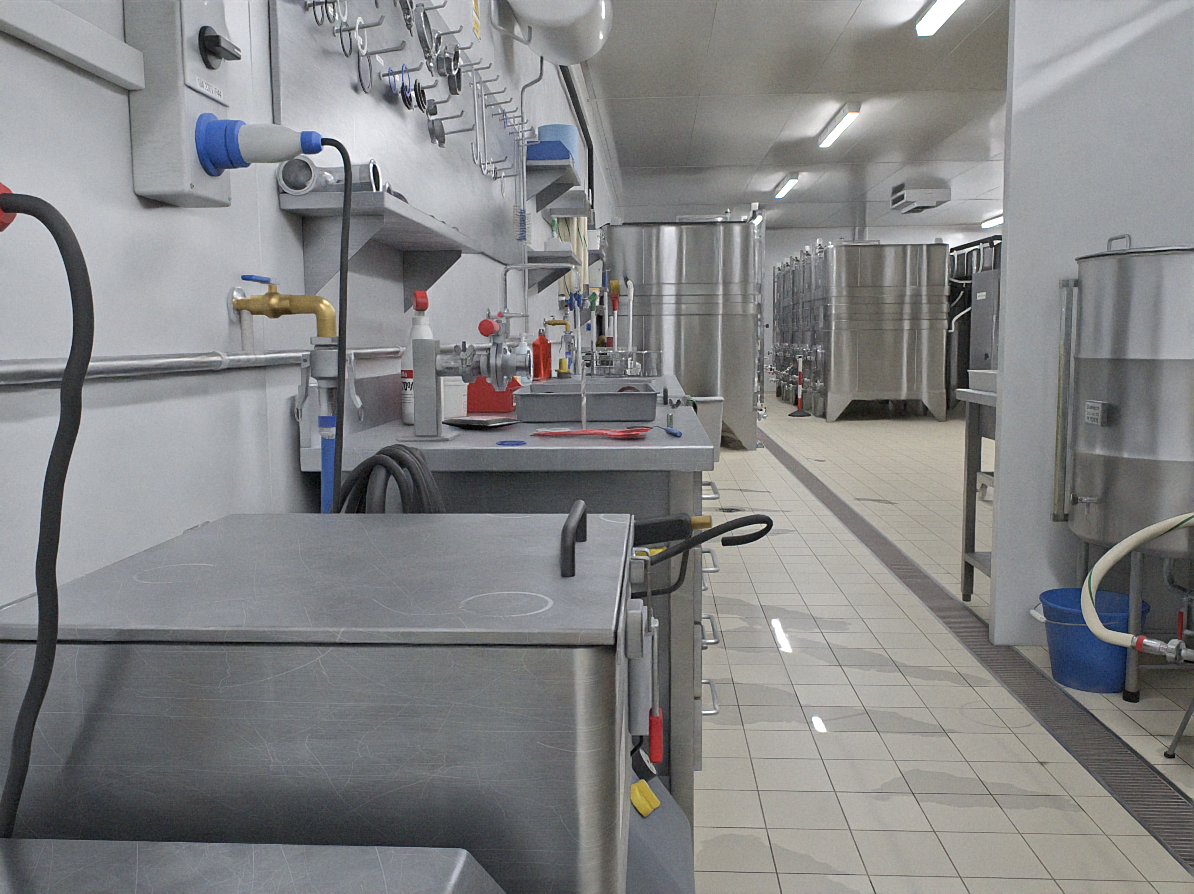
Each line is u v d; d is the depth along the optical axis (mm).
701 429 1801
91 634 687
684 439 1629
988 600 3952
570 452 1542
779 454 8882
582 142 8155
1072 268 3227
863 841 2083
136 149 1101
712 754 2525
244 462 1407
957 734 2635
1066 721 2721
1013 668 3153
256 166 1456
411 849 639
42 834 705
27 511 920
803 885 1919
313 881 602
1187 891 1885
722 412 9148
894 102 8219
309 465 1570
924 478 7306
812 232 17850
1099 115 3171
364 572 834
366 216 1630
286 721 685
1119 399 2805
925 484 7014
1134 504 2790
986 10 5901
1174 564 3308
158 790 696
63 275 977
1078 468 2976
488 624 678
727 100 8089
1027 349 3263
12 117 901
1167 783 2340
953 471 7661
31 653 691
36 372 892
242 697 685
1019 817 2180
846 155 10627
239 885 598
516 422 1882
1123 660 2899
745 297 9016
